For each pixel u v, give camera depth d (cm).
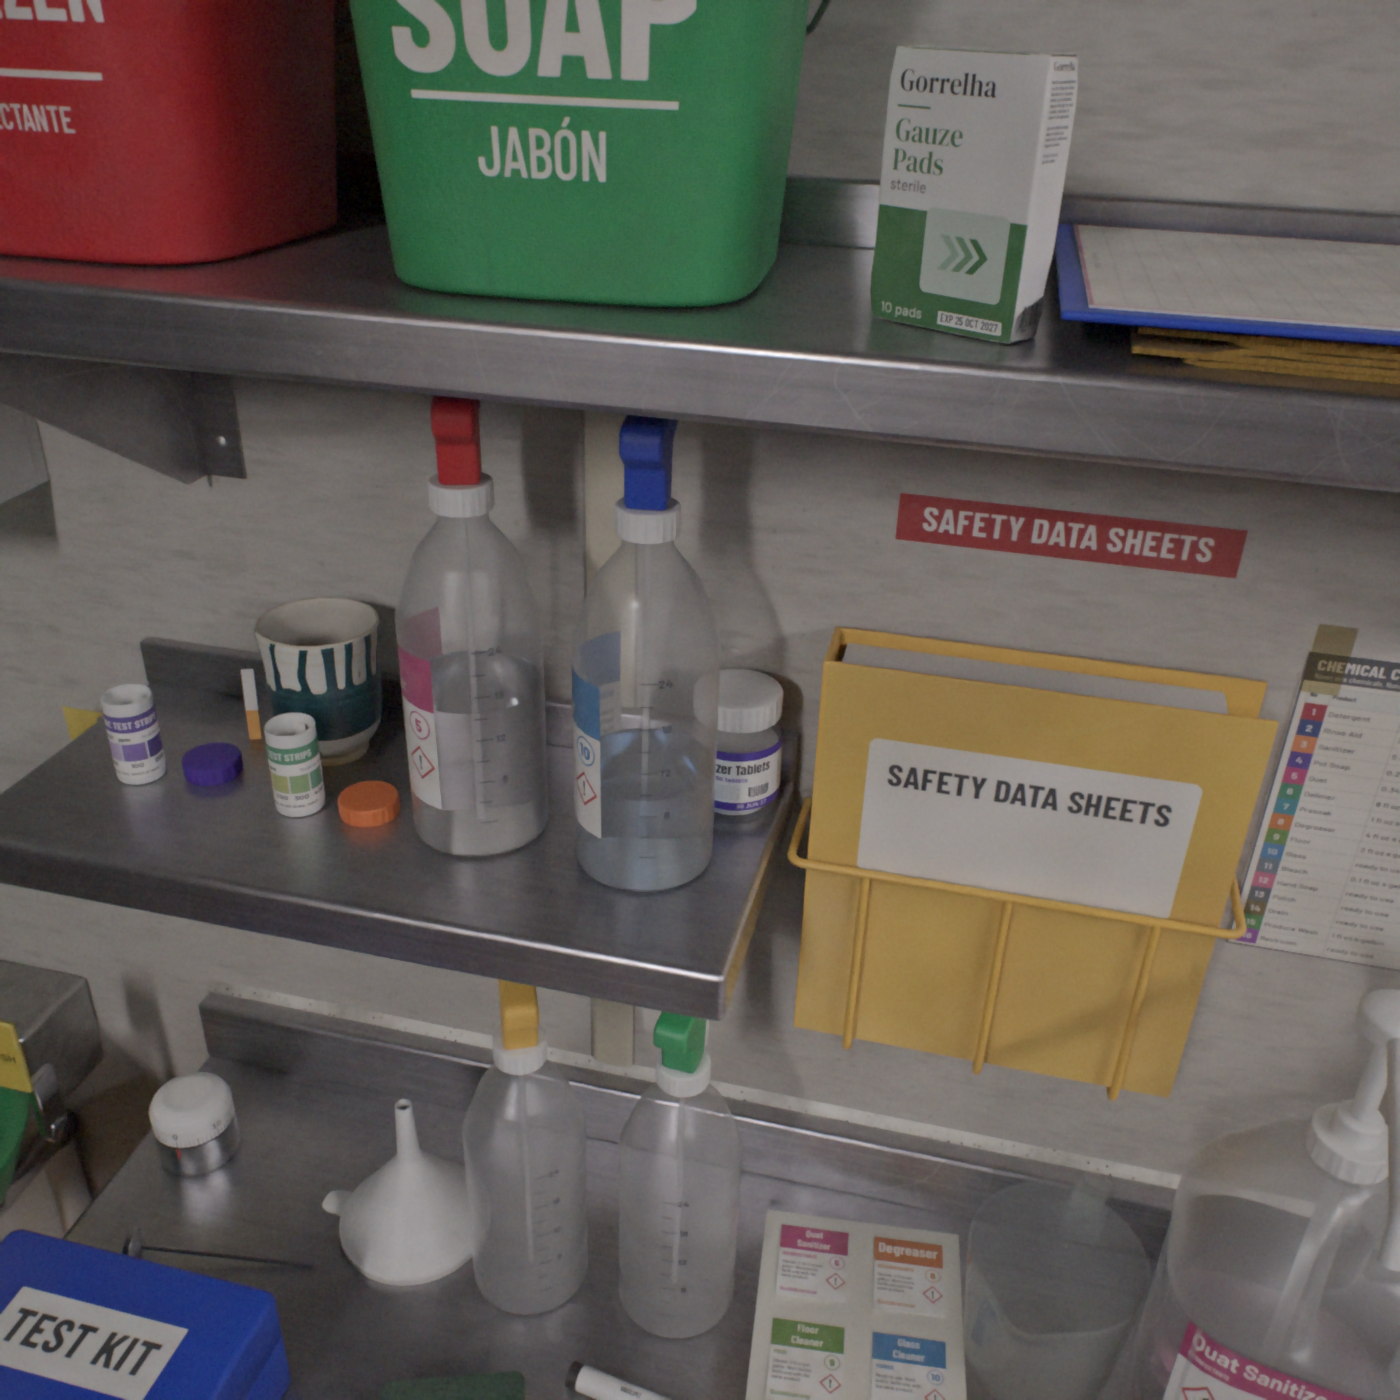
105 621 97.3
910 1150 99.8
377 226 72.4
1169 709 72.7
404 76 52.0
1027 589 78.7
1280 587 75.0
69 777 85.8
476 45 50.6
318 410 84.6
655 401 52.6
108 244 59.4
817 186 69.7
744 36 50.0
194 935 111.2
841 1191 103.4
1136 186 67.1
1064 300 49.5
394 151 54.0
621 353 52.0
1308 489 72.1
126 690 84.9
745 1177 104.4
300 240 67.7
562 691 90.4
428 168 53.7
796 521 80.3
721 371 51.4
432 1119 108.8
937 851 81.1
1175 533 74.9
